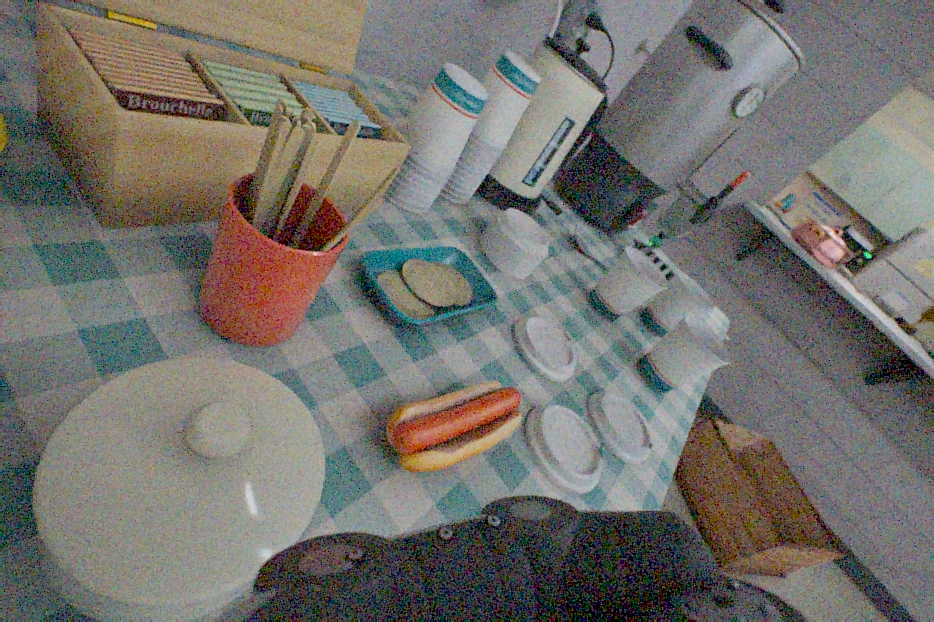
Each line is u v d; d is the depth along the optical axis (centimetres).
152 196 28.8
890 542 209.5
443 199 60.0
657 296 71.8
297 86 39.9
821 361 210.3
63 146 28.7
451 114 45.6
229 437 14.9
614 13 121.4
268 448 17.2
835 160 535.1
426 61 90.8
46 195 27.6
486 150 56.3
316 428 20.0
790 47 69.5
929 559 202.5
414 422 27.5
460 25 89.1
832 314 204.3
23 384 20.8
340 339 33.7
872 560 215.0
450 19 86.3
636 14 129.2
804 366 214.6
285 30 38.0
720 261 225.8
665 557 8.1
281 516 16.5
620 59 144.5
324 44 41.5
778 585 181.0
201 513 14.7
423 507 28.6
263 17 36.1
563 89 60.2
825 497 220.8
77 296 24.8
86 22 27.7
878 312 206.7
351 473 27.3
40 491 13.5
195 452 15.4
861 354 201.3
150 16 30.5
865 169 521.6
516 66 51.0
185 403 16.5
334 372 31.4
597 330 61.1
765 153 206.2
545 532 8.3
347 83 45.0
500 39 100.0
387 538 8.3
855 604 207.5
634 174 84.1
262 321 27.3
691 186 86.1
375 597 6.6
